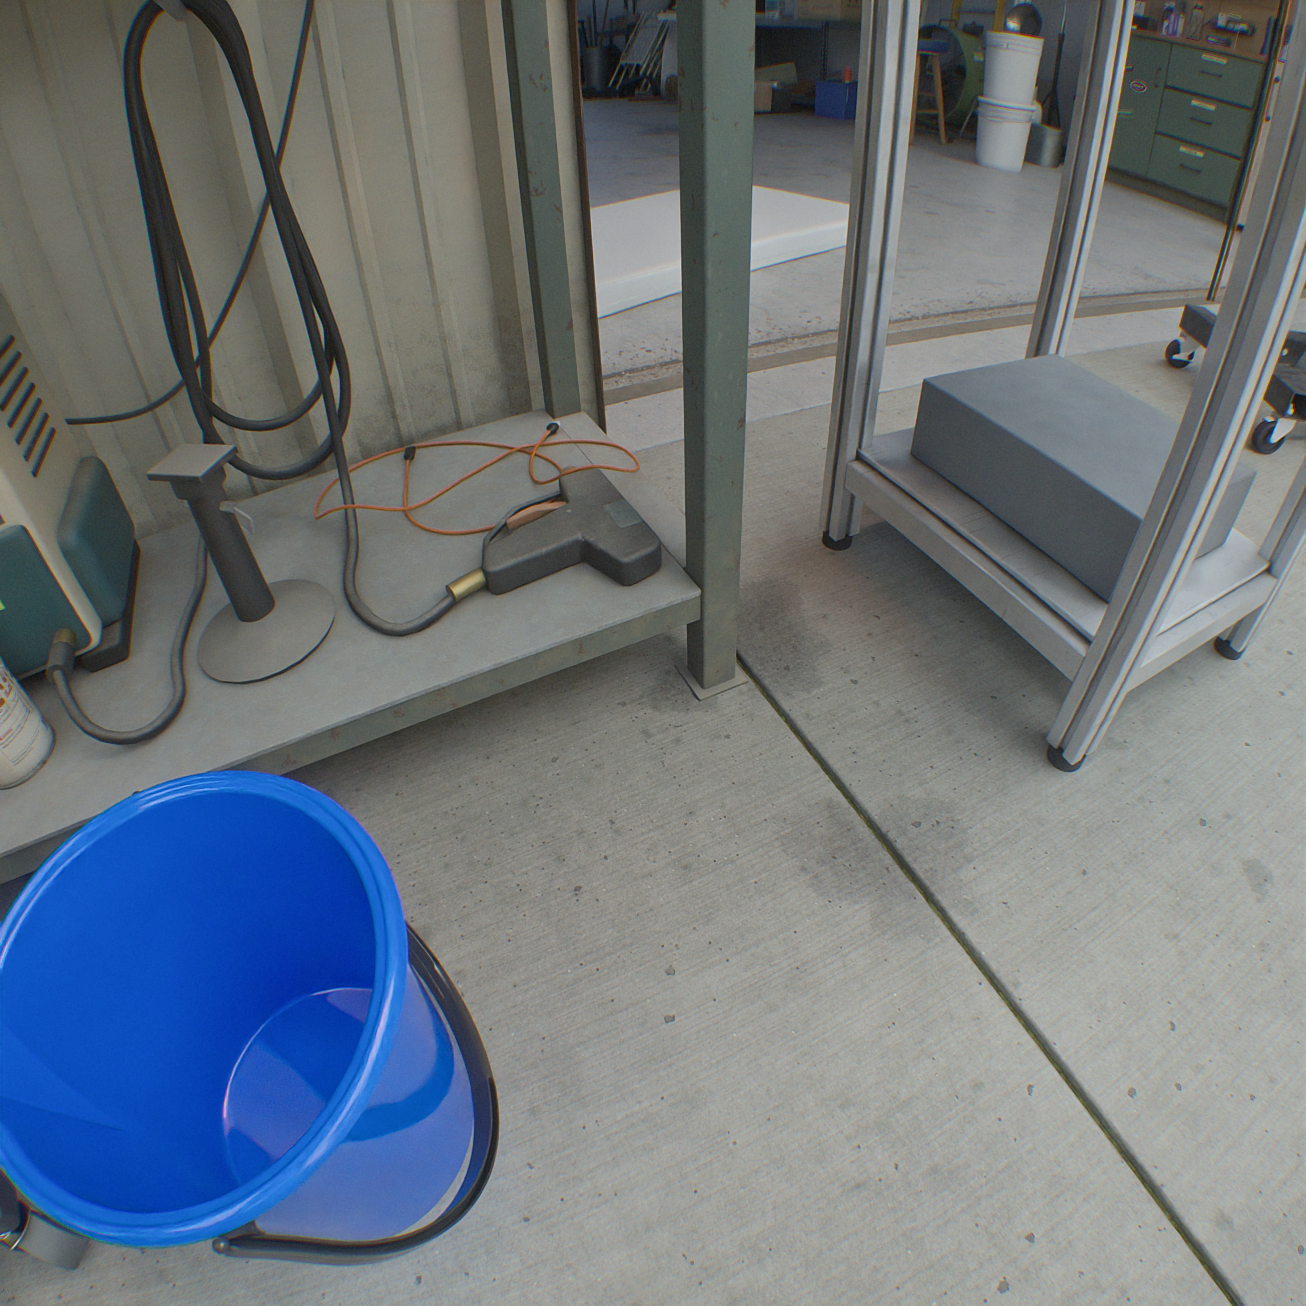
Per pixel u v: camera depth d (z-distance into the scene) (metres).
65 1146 0.306
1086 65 0.682
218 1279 0.421
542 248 0.829
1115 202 3.051
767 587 0.951
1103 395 0.807
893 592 0.941
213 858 0.456
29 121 0.540
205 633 0.697
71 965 0.385
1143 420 0.765
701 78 0.418
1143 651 0.621
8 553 0.540
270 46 0.623
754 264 1.860
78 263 0.666
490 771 0.761
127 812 0.406
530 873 0.679
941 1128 0.510
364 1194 0.368
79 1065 0.368
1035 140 3.620
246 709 0.635
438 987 0.545
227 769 0.599
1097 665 0.648
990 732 0.780
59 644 0.591
